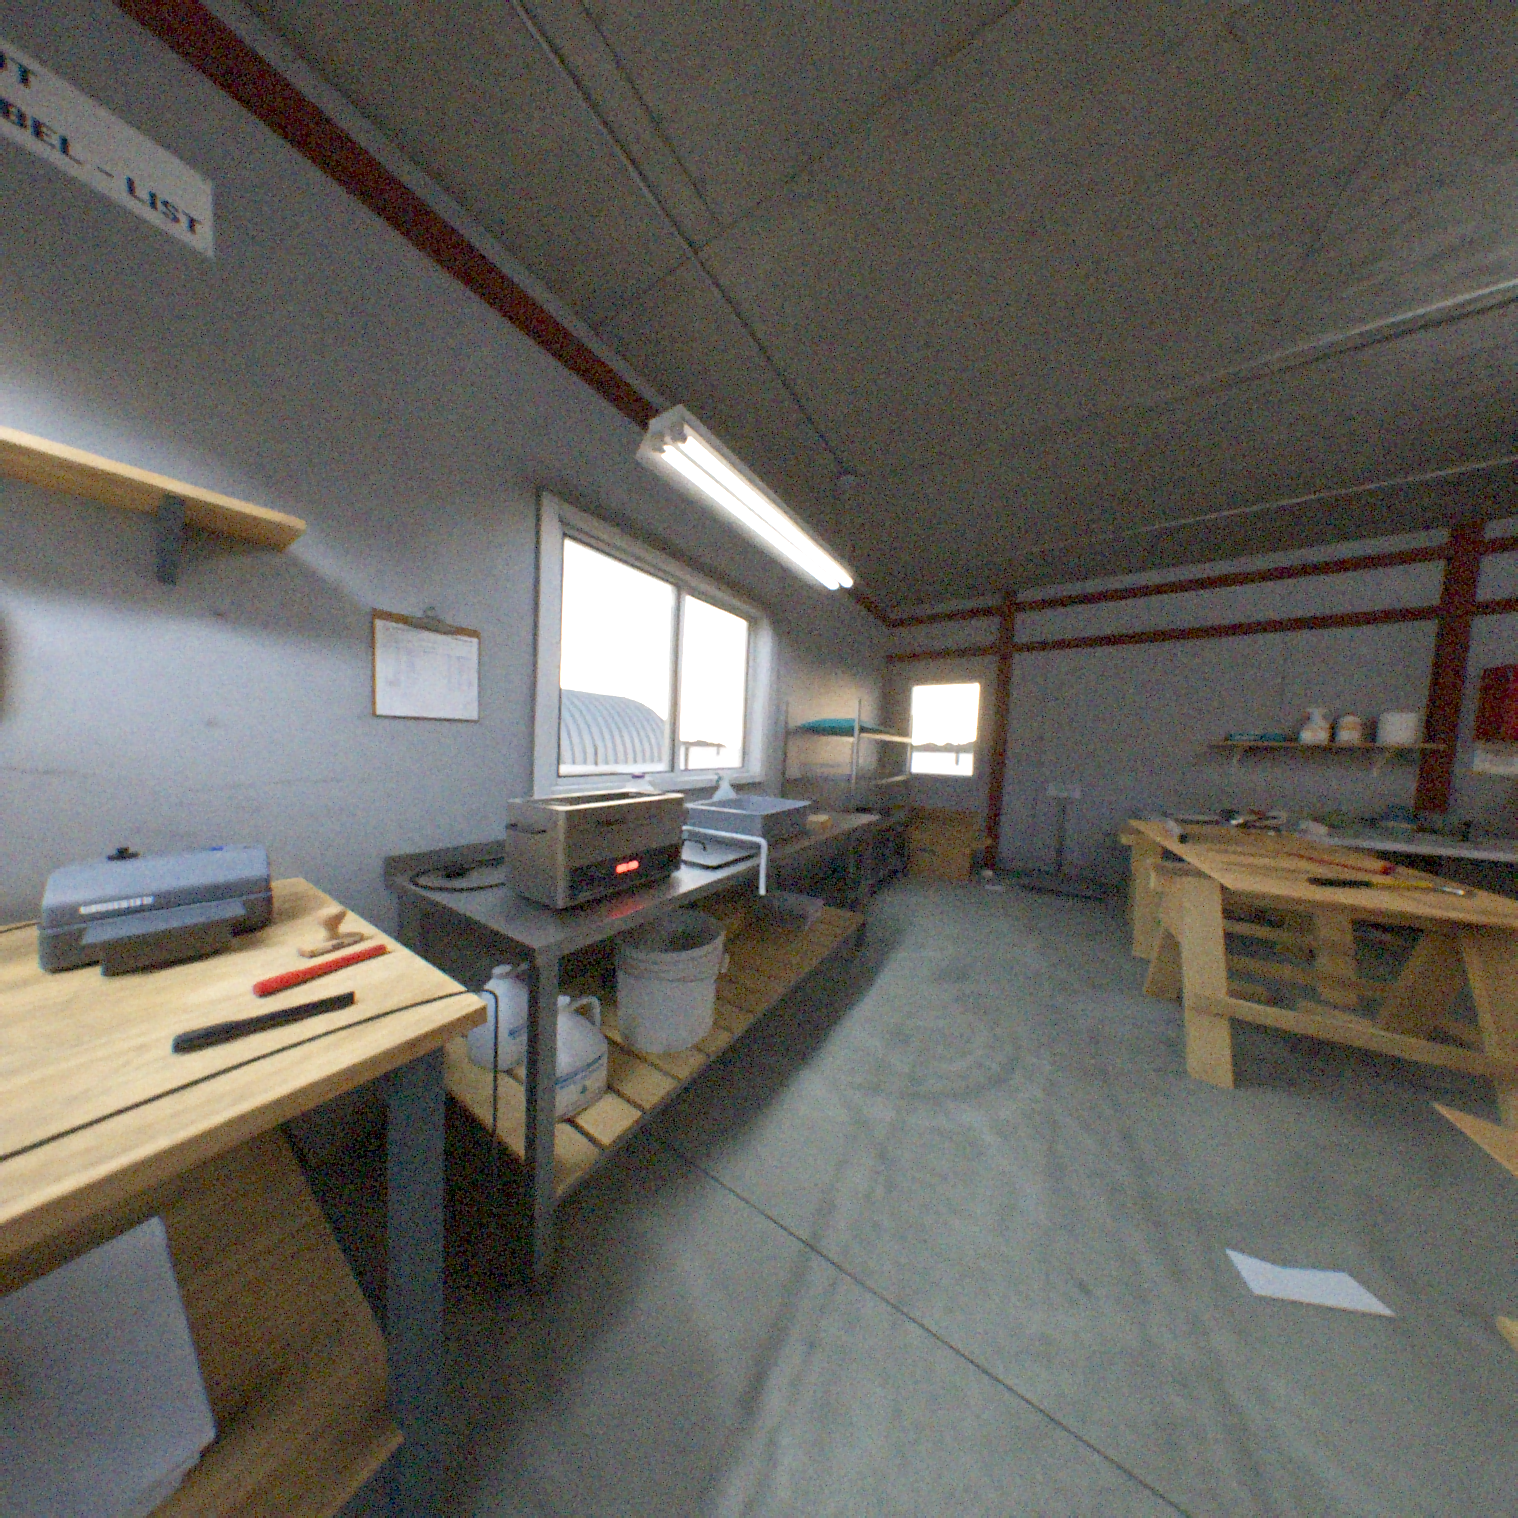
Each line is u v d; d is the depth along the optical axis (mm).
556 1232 851
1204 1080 1294
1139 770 3132
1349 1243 867
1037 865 3478
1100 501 2249
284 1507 429
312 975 528
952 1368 677
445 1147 1022
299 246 857
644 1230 858
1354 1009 1686
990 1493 564
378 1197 907
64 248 659
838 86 862
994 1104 1187
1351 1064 1379
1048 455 1912
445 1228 853
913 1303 756
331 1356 534
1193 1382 669
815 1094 1206
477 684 1171
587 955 1530
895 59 826
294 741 896
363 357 944
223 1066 389
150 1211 690
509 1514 540
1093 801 3278
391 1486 495
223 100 771
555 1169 813
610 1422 615
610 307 1311
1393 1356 704
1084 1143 1075
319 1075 381
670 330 1379
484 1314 727
